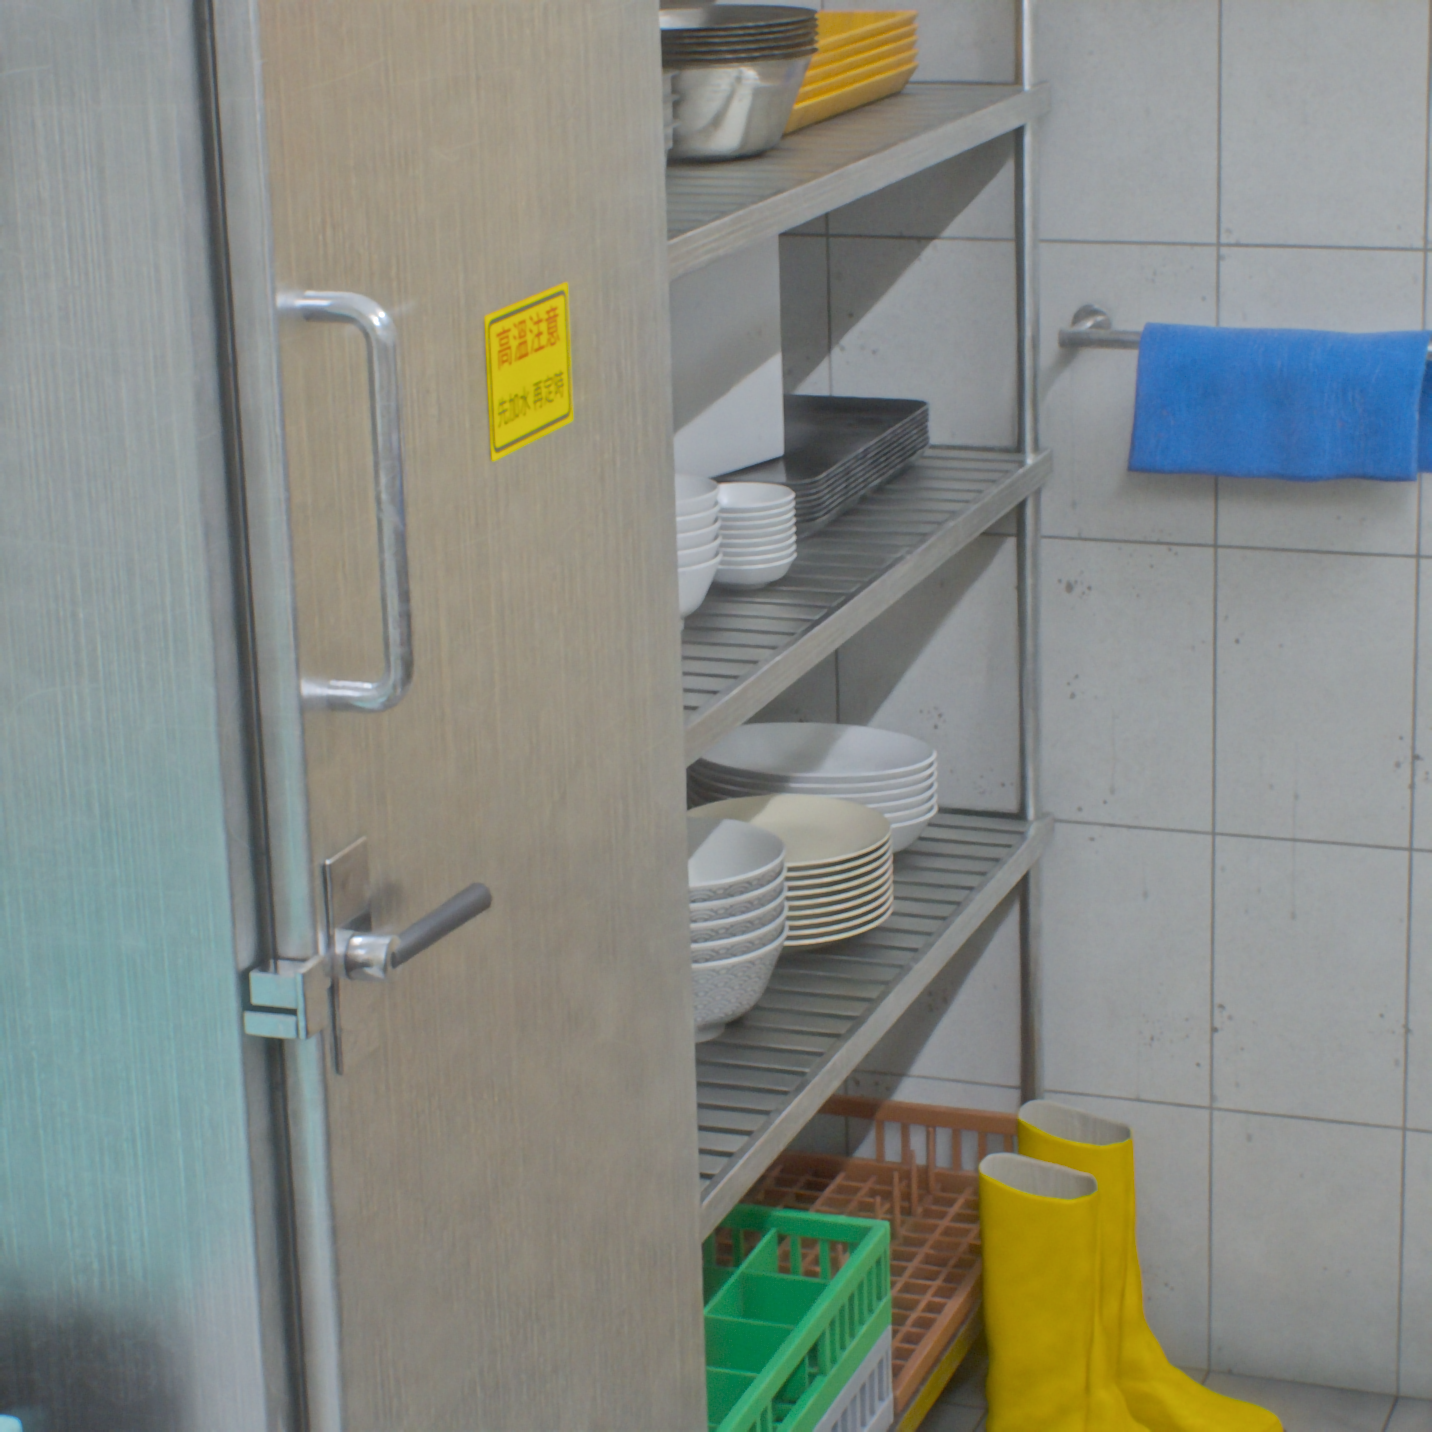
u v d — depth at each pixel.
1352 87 3.407
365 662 2.056
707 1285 3.208
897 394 3.648
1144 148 3.492
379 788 2.085
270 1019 2.005
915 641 3.714
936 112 3.268
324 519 1.994
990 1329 3.519
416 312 2.088
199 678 1.959
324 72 1.957
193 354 1.908
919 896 3.437
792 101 2.971
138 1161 2.060
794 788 3.478
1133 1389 3.639
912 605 3.704
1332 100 3.416
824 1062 3.031
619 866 2.452
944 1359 3.428
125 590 1.960
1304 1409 3.733
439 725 2.158
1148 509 3.589
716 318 3.252
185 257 1.893
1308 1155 3.716
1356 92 3.407
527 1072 2.324
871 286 3.626
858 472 3.309
